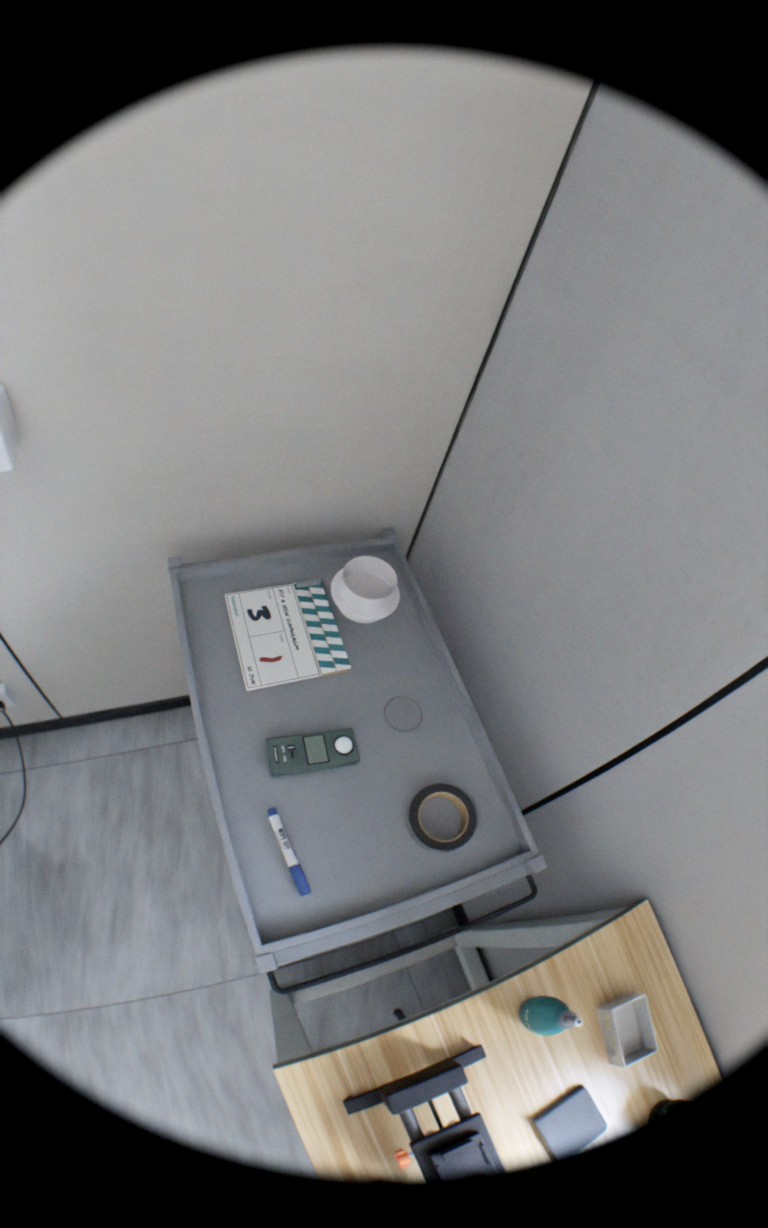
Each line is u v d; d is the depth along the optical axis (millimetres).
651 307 539
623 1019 563
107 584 1031
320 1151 408
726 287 436
